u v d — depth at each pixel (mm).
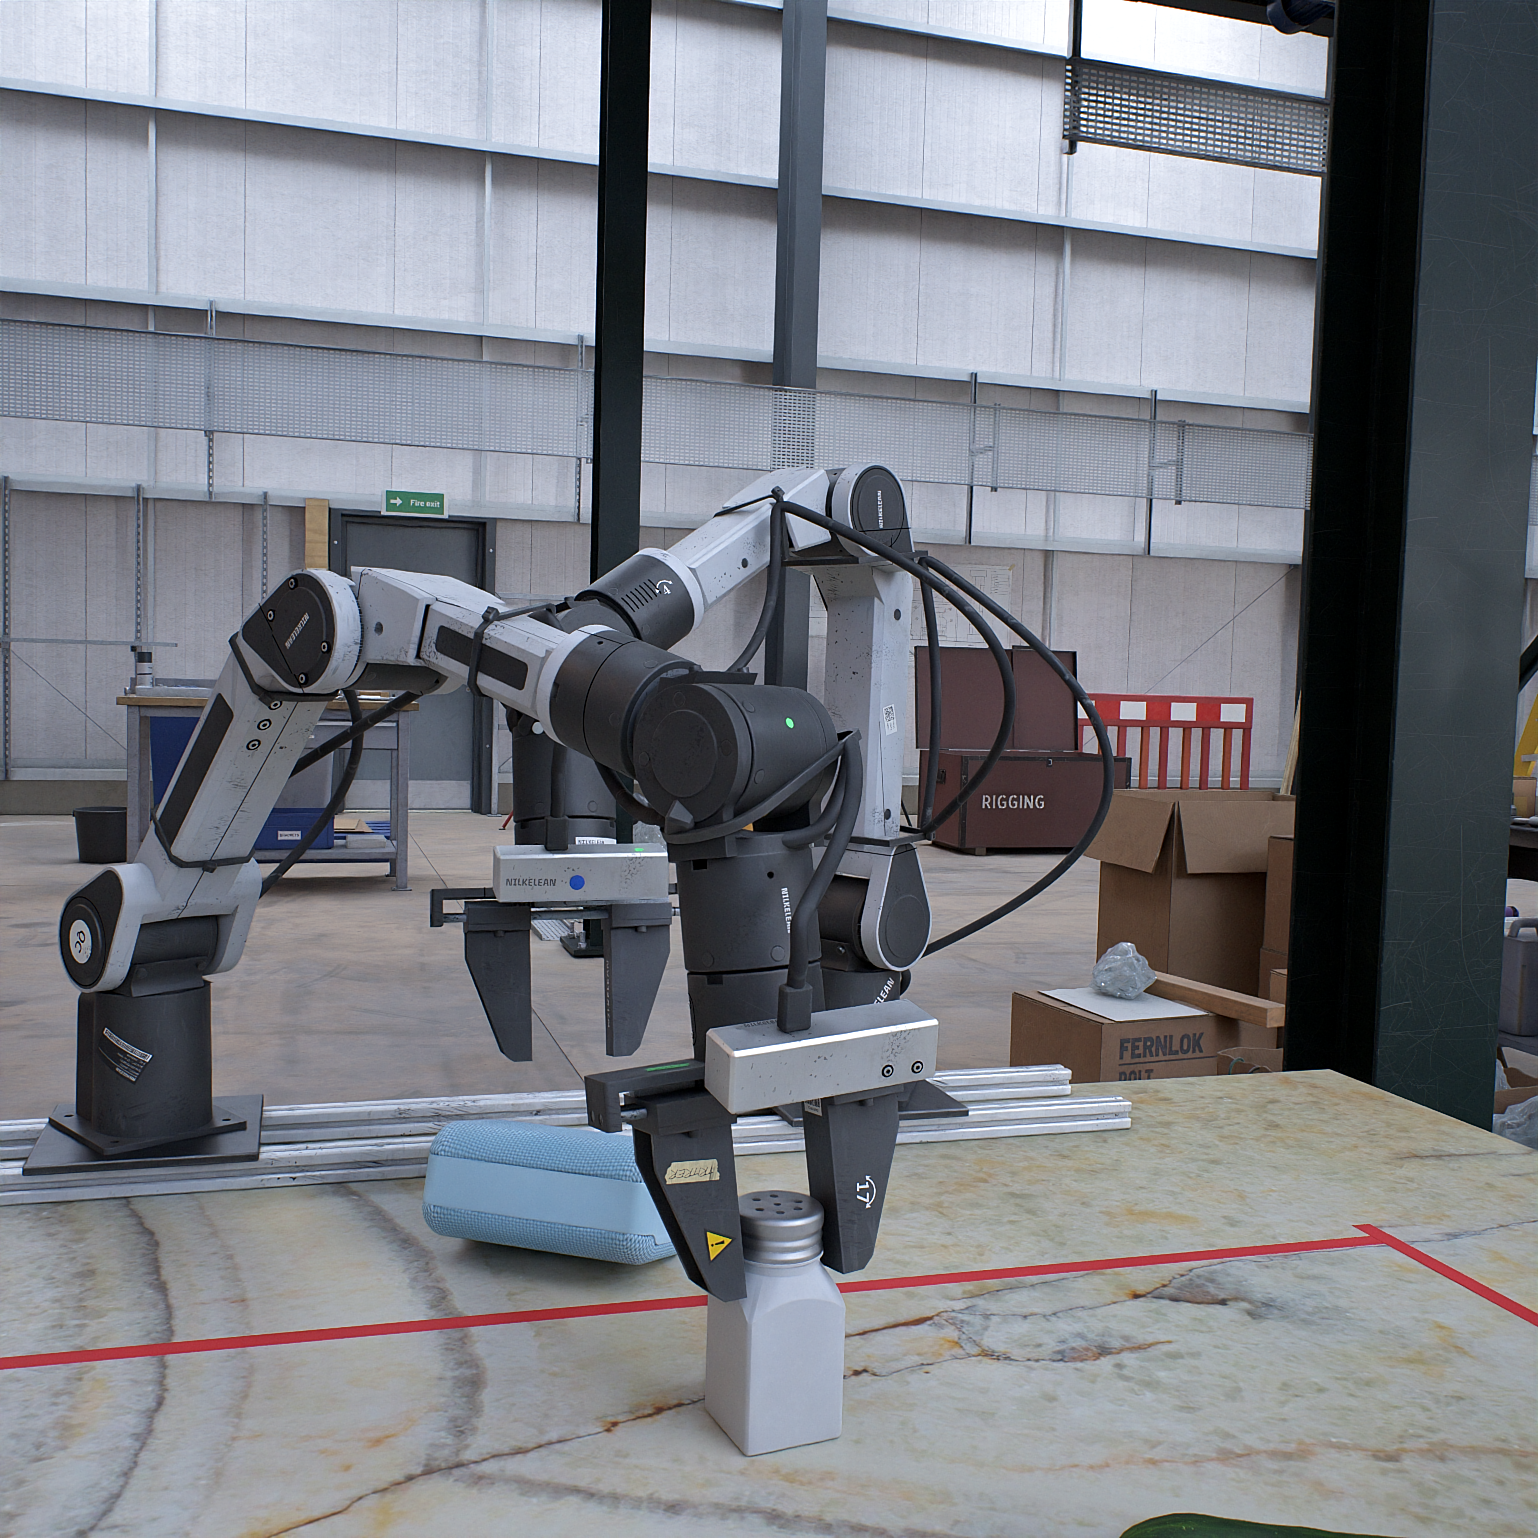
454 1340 713
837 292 11587
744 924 607
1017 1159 1010
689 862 619
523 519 10994
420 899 6779
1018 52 11897
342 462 10593
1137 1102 1158
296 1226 853
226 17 10179
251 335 10360
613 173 5389
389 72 10511
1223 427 11909
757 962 607
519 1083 3787
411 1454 609
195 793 854
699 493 11370
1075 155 12102
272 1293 761
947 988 5120
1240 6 6131
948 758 9272
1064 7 11987
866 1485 595
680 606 890
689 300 11249
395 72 10523
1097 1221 897
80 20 9918
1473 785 1544
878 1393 672
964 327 11917
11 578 10019
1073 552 12334
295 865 7819
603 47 5491
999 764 9140
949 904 7080
